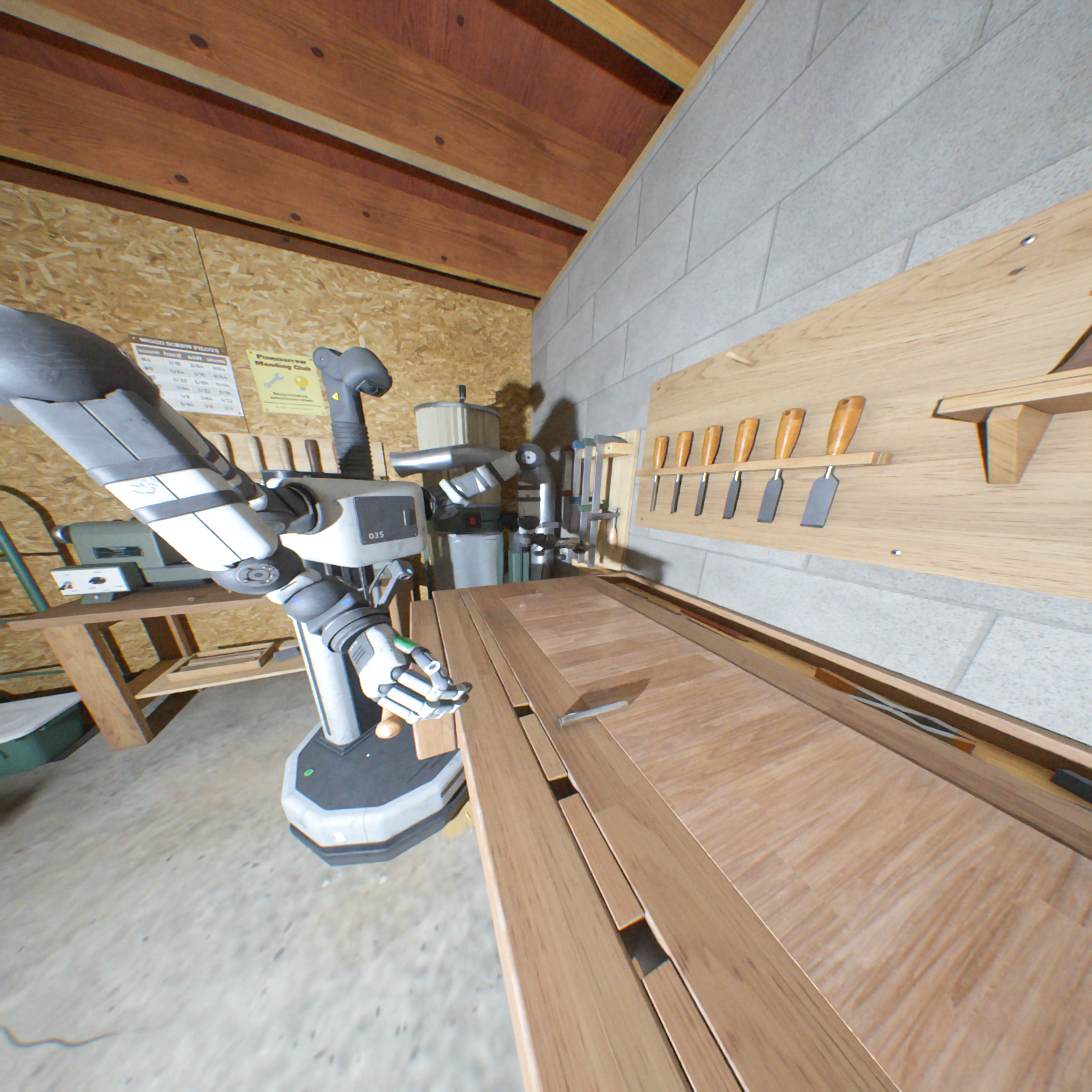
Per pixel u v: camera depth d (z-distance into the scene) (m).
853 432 0.437
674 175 0.702
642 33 0.582
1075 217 0.294
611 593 0.782
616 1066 0.139
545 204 0.933
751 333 0.588
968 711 0.381
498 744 0.315
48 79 0.786
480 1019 0.542
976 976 0.166
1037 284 0.315
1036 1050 0.144
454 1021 0.539
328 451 1.344
